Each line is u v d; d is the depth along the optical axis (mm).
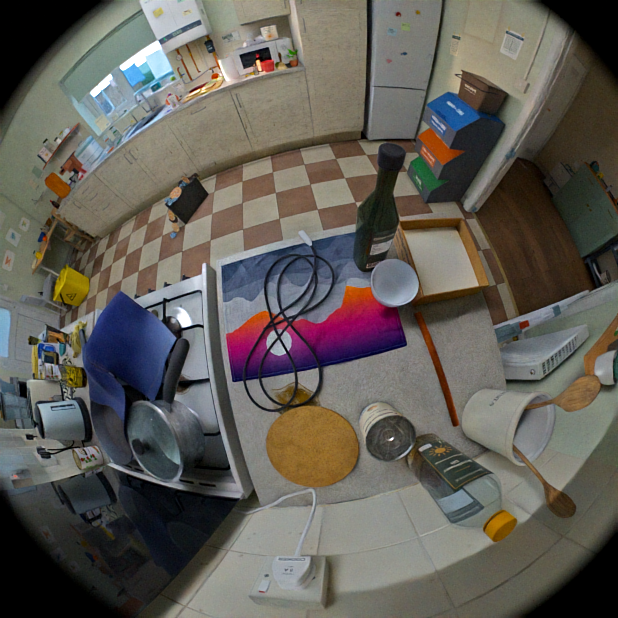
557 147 1105
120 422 374
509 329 494
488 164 1016
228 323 428
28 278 1016
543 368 493
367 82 1178
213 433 370
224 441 359
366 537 192
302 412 363
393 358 385
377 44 728
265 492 325
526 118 497
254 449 355
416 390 364
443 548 118
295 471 330
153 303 505
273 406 378
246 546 182
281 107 1274
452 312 396
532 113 438
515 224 1413
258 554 166
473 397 335
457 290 348
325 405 372
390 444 251
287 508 307
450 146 933
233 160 1741
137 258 1645
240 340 417
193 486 331
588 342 433
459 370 364
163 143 1199
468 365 364
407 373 374
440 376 354
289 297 432
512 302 1236
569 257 1267
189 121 1119
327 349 399
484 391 325
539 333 944
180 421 323
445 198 1460
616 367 127
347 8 428
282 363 398
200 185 1587
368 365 386
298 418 360
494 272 1313
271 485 330
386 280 416
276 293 432
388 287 413
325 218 1532
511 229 1401
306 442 347
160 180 1555
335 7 422
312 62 903
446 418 341
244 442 360
